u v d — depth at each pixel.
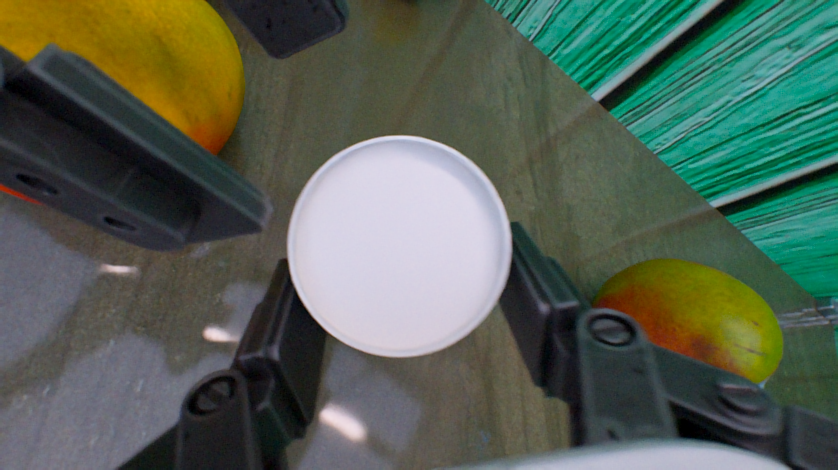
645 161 0.485
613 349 0.069
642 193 0.456
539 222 0.365
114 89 0.052
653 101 0.454
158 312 0.213
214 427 0.066
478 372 0.282
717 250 0.480
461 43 0.414
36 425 0.178
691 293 0.251
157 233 0.065
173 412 0.200
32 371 0.184
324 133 0.300
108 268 0.211
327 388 0.235
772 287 0.504
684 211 0.481
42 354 0.187
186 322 0.217
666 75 0.427
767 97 0.397
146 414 0.195
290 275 0.101
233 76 0.202
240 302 0.232
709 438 0.064
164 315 0.214
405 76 0.360
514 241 0.099
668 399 0.065
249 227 0.074
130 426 0.191
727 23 0.369
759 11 0.352
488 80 0.411
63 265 0.203
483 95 0.398
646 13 0.395
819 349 0.498
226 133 0.209
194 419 0.068
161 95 0.163
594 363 0.067
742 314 0.231
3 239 0.197
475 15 0.444
